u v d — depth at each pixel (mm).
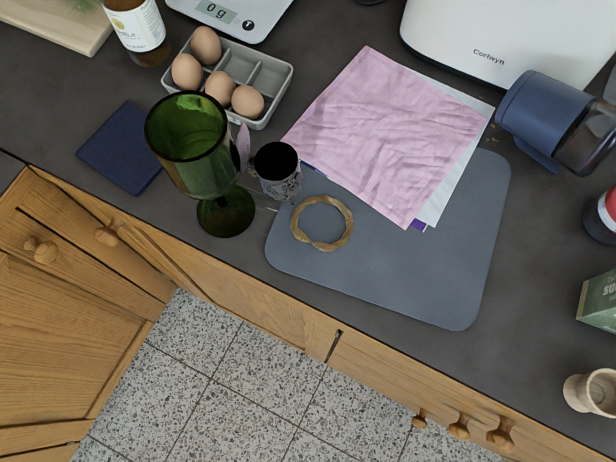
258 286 584
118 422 1360
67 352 937
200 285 1023
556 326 548
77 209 759
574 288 563
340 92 650
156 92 655
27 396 875
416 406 1071
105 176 609
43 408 948
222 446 1340
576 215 596
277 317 864
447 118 637
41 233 706
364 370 921
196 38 621
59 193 703
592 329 547
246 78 659
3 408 822
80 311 913
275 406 1378
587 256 577
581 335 544
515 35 562
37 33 677
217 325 1457
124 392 1388
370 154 613
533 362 534
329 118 631
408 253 572
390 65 667
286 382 1401
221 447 1339
